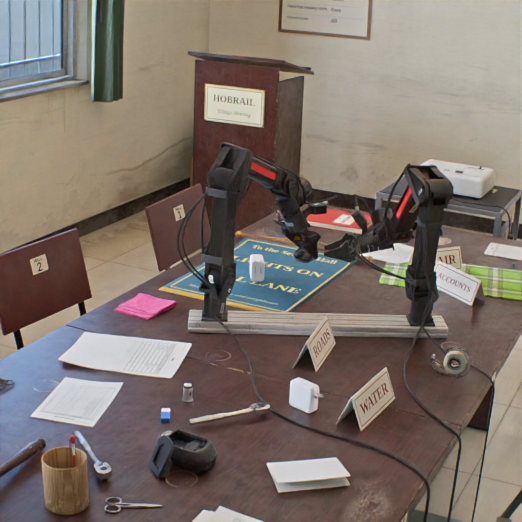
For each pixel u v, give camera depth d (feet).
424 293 8.454
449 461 11.058
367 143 20.743
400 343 8.242
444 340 8.333
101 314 8.604
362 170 20.980
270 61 16.545
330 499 5.879
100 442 6.434
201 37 21.465
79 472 5.534
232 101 17.175
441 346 8.207
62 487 5.511
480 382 7.543
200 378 7.453
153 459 6.125
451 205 12.057
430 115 19.901
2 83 16.280
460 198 12.353
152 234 11.070
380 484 6.061
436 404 7.160
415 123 20.106
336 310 8.923
